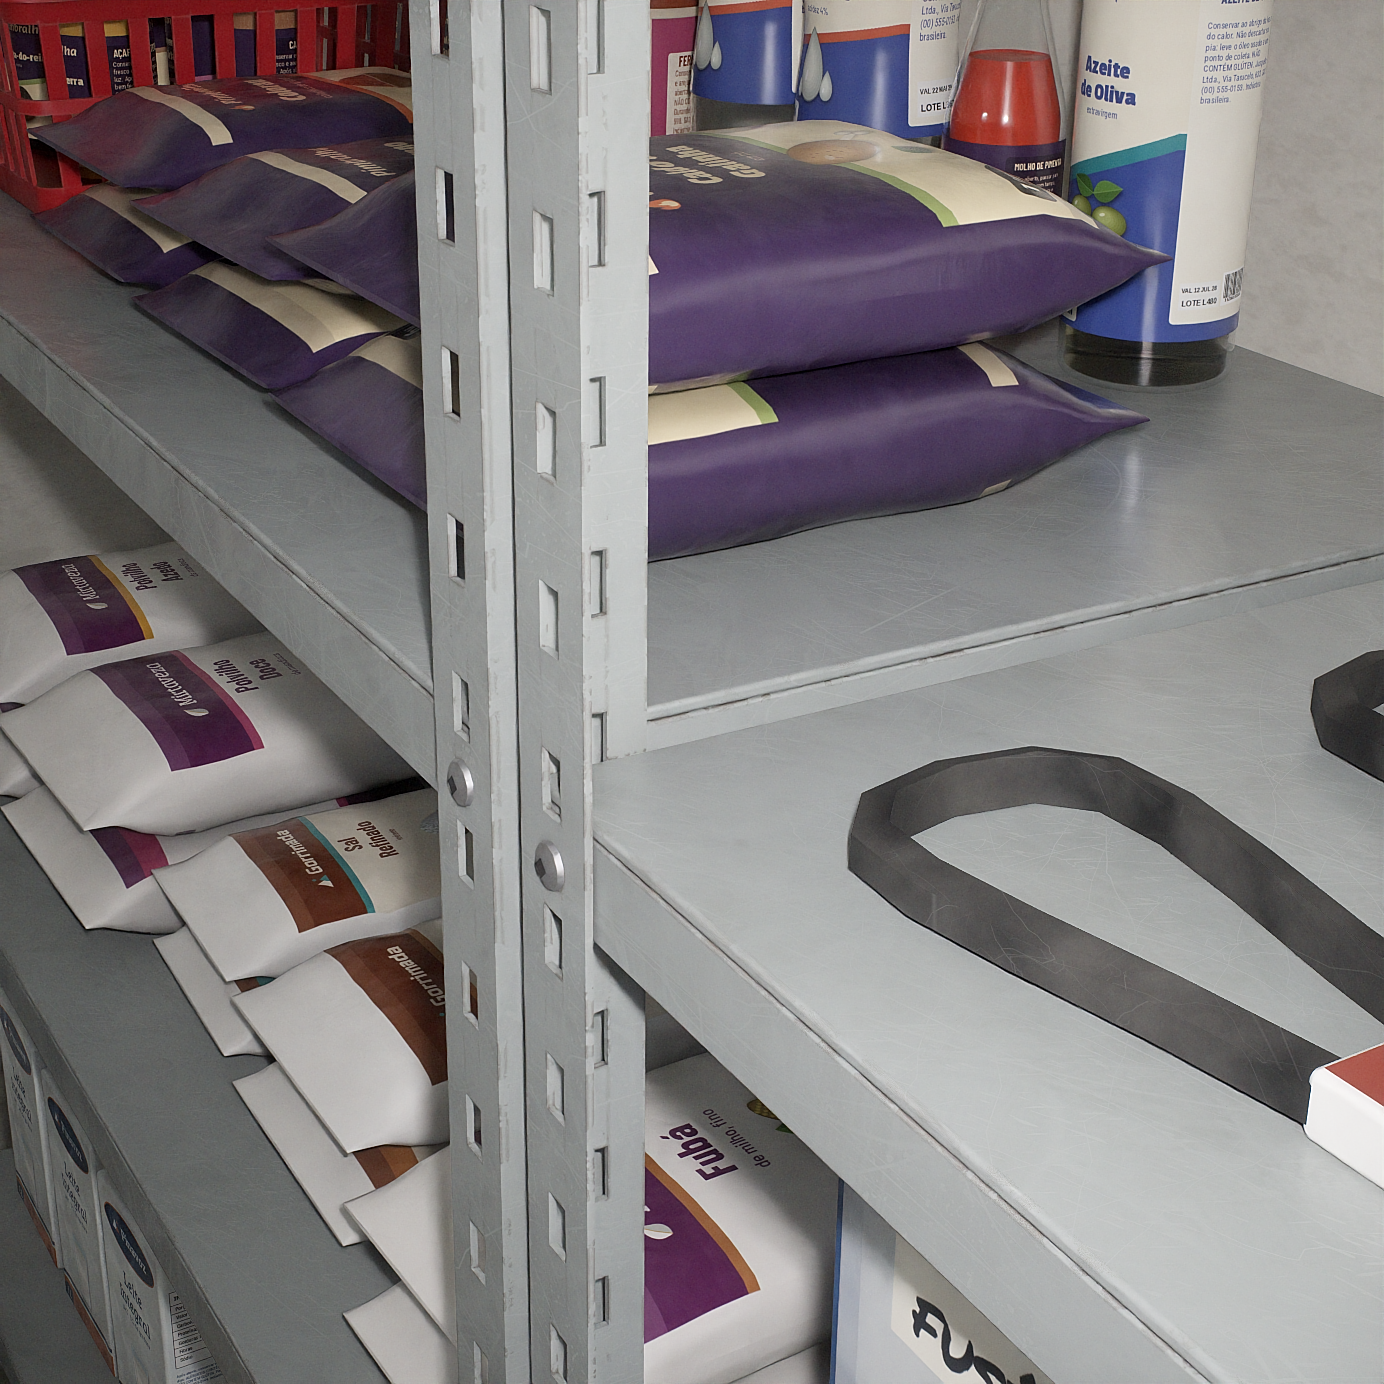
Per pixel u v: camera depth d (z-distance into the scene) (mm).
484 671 540
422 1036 934
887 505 674
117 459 797
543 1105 560
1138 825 508
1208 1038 416
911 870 468
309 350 761
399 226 667
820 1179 823
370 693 620
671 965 489
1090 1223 383
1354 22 814
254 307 797
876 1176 430
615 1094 580
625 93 482
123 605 1295
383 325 772
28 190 1035
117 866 1152
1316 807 522
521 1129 593
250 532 684
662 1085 879
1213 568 658
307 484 717
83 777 1146
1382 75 808
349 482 719
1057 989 441
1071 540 678
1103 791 515
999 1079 421
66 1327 1418
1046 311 677
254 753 1148
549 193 463
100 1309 1372
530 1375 625
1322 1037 435
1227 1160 399
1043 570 656
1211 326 803
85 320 888
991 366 685
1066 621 627
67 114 1008
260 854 1094
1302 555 669
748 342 624
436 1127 918
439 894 1071
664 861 495
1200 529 688
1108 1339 374
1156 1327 362
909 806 502
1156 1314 362
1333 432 775
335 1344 895
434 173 510
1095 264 676
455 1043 606
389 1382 875
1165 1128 408
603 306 498
